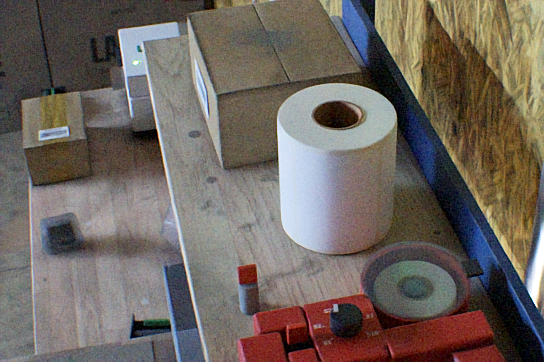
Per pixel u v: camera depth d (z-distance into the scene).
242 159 0.885
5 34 3.029
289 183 0.777
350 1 1.055
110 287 1.662
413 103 0.902
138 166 1.929
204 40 0.909
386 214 0.802
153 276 1.685
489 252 0.751
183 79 1.003
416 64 1.167
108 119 2.055
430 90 1.130
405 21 1.183
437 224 0.830
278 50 0.896
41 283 1.665
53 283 1.665
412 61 1.181
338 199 0.764
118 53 1.989
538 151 0.859
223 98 0.841
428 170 0.873
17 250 2.779
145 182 1.890
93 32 3.112
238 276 0.725
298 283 0.772
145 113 1.970
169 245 1.749
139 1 3.094
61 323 1.592
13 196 2.972
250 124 0.865
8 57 3.078
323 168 0.747
